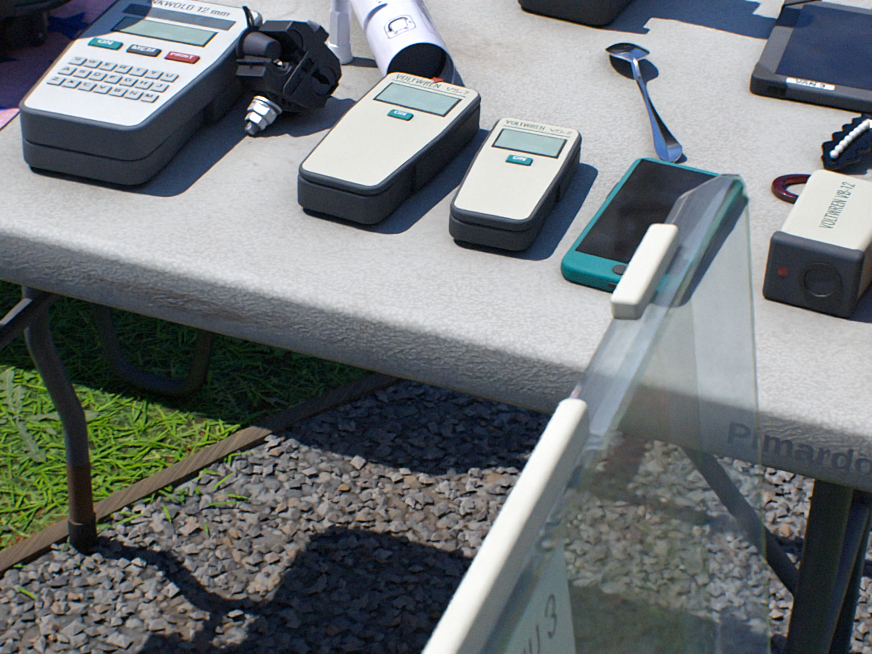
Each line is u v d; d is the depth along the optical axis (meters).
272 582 2.096
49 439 2.284
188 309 1.216
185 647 1.998
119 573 2.087
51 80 1.296
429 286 1.194
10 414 2.319
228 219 1.250
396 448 2.302
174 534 2.155
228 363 2.428
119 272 1.221
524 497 0.364
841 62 1.451
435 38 1.377
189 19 1.385
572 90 1.423
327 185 1.241
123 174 1.267
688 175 1.299
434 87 1.347
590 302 1.186
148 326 2.487
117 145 1.256
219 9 1.403
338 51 1.437
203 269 1.202
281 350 2.450
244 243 1.227
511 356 1.150
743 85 1.442
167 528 2.163
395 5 1.414
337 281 1.194
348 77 1.426
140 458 2.258
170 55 1.334
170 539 2.148
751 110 1.408
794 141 1.371
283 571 2.112
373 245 1.231
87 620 2.035
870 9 1.534
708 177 1.298
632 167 1.306
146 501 2.201
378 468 2.259
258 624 2.035
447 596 2.089
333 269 1.206
